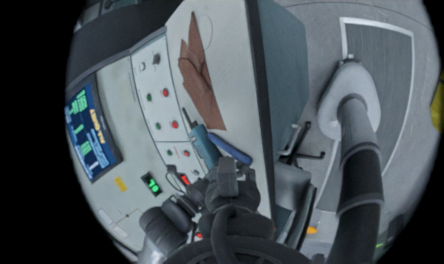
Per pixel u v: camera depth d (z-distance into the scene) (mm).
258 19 169
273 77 298
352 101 452
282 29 337
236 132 236
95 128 145
